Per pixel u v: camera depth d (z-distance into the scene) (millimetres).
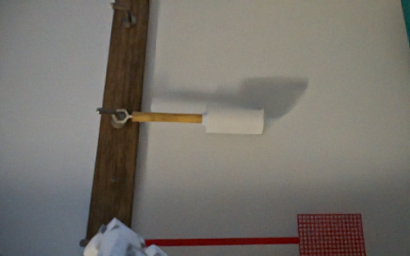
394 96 843
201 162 726
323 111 803
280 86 808
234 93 786
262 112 705
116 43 766
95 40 779
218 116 689
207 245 641
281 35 852
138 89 740
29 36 760
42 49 755
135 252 111
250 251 684
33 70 737
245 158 742
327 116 800
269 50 834
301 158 759
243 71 806
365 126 806
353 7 911
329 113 803
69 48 764
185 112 755
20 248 630
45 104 718
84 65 757
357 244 718
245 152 746
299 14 879
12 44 749
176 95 765
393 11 925
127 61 756
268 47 836
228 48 820
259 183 729
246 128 701
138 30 784
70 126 711
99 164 680
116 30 776
